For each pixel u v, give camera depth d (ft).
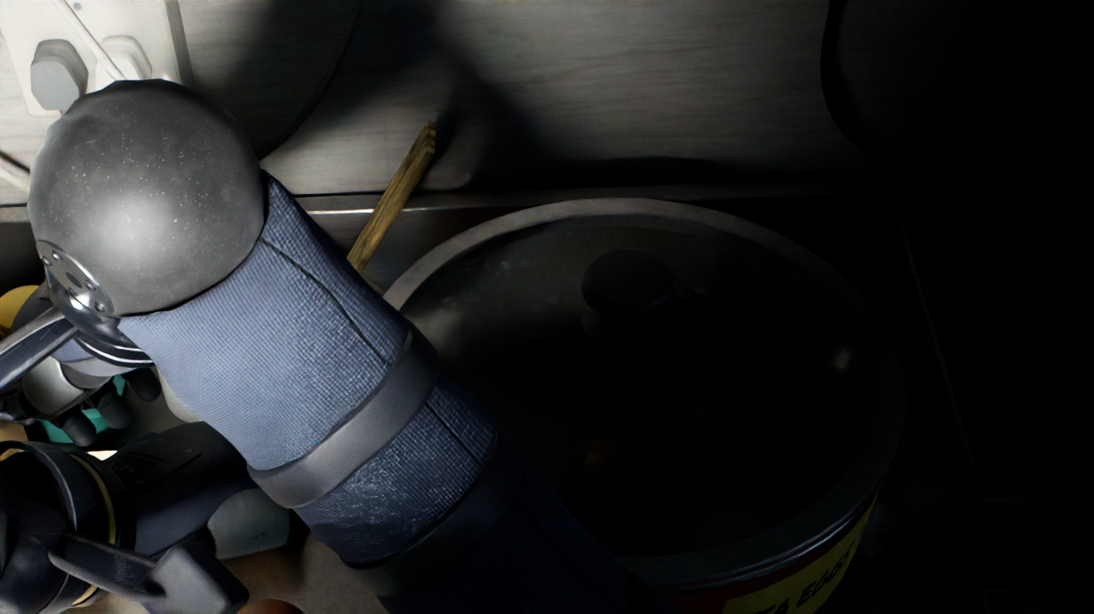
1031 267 2.244
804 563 1.879
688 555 1.829
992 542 2.263
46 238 1.207
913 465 2.035
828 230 2.737
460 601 1.346
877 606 2.445
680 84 2.605
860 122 2.631
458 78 2.647
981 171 2.617
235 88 2.723
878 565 2.442
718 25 2.494
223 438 1.697
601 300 1.909
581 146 2.748
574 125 2.708
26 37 2.552
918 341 2.505
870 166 2.712
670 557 1.830
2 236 2.998
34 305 1.677
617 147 2.740
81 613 2.671
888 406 1.956
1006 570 2.322
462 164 2.817
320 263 1.240
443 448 1.294
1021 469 2.206
